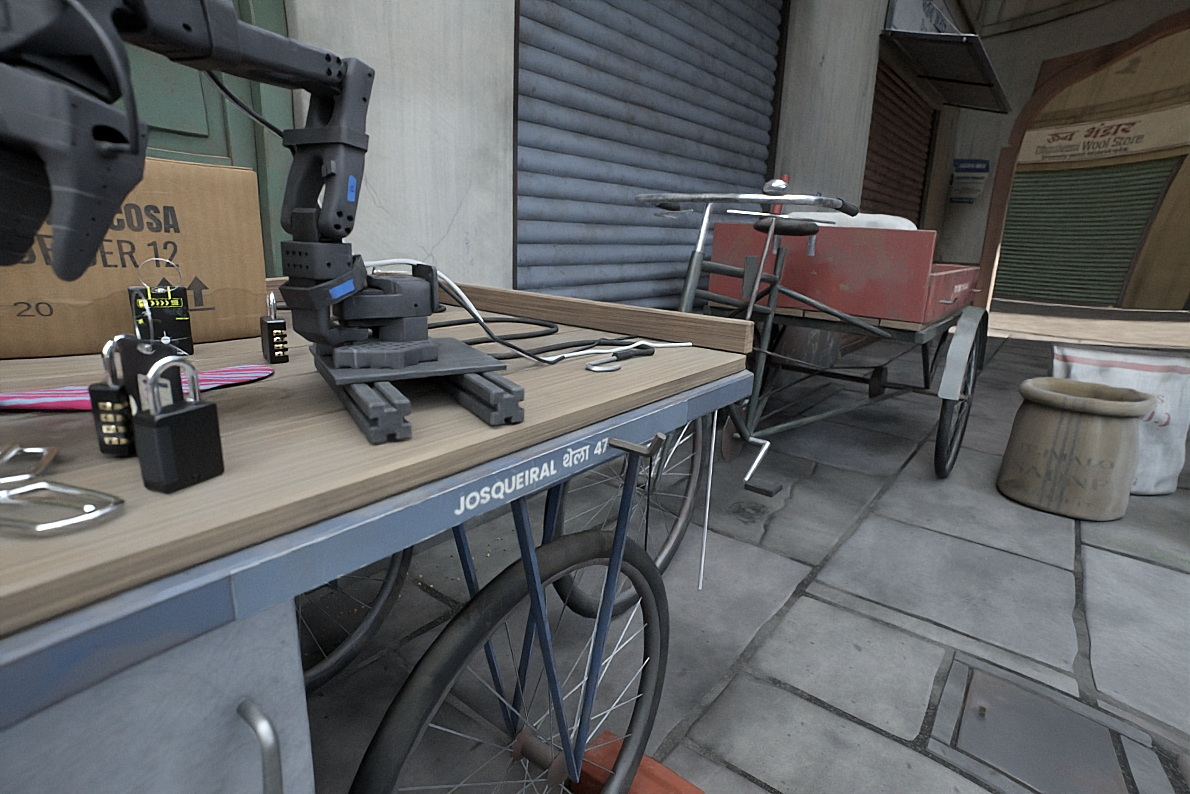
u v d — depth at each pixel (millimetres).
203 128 1275
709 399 766
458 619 633
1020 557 1977
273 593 354
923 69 5157
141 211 703
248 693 389
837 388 4105
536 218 2068
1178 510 2430
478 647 643
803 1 3241
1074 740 1278
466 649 620
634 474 736
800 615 1638
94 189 348
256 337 835
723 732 1236
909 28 4670
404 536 423
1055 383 2480
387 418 455
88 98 341
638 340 939
